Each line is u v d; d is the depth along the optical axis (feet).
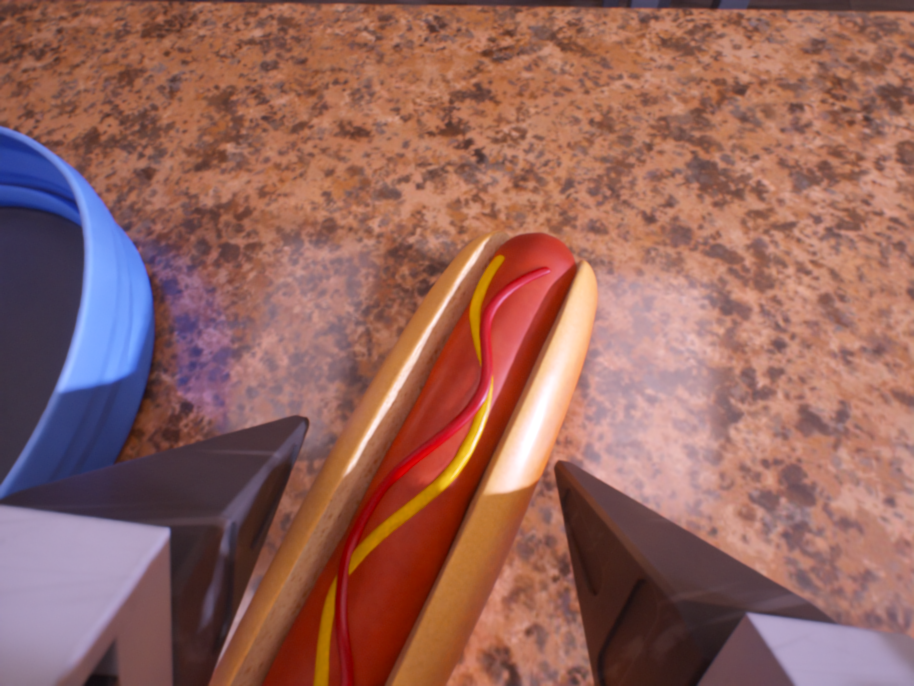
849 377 0.404
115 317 0.402
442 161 0.546
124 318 0.416
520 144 0.545
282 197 0.546
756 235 0.468
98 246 0.407
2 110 0.659
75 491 0.191
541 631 0.350
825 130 0.513
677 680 0.193
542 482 0.392
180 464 0.233
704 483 0.381
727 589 0.221
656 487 0.383
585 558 0.299
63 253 0.530
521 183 0.522
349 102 0.601
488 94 0.583
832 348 0.415
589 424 0.408
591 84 0.574
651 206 0.494
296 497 0.406
